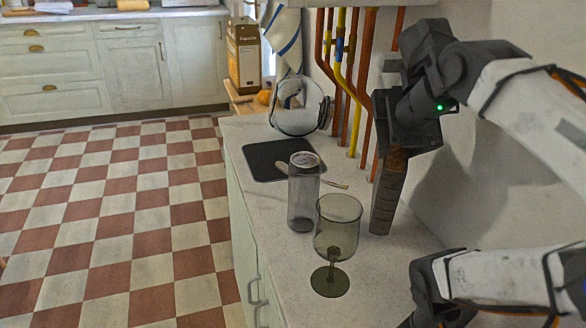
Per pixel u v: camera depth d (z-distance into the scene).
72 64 2.695
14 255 1.812
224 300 1.635
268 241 0.745
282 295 0.634
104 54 2.729
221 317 1.562
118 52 2.756
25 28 2.483
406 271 0.688
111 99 2.917
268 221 0.797
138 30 2.725
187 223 2.062
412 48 0.475
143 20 2.694
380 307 0.619
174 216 2.109
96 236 1.949
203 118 3.235
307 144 1.092
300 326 0.584
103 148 2.740
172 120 3.183
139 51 2.800
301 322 0.590
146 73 2.900
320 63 0.996
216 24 2.874
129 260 1.817
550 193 0.509
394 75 0.730
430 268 0.505
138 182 2.383
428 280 0.514
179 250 1.887
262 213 0.820
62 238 1.927
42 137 2.856
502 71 0.353
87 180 2.383
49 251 1.845
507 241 0.594
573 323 0.501
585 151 0.295
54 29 2.545
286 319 0.597
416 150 0.617
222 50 2.996
